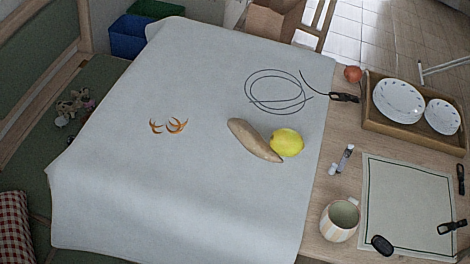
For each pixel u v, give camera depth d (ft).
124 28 7.270
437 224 3.216
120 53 6.976
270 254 2.974
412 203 3.361
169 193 3.142
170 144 3.540
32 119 4.936
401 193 3.430
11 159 4.317
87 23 5.544
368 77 4.256
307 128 3.853
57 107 4.703
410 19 11.090
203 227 3.033
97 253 3.707
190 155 3.480
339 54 9.113
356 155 3.693
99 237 3.393
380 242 3.025
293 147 3.320
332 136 3.828
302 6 6.124
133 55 6.921
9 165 4.254
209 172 3.378
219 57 4.463
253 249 2.990
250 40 4.699
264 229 3.015
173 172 3.336
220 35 4.722
